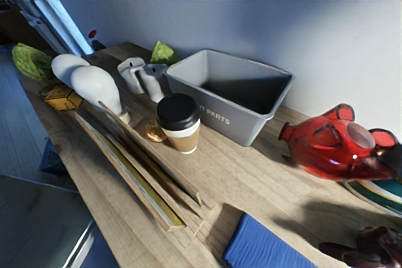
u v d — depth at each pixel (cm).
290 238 16.8
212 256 15.9
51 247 21.5
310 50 23.3
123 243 16.8
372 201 18.2
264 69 25.5
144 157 20.0
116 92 23.1
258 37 27.1
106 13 59.8
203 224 17.9
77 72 18.9
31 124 147.4
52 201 25.7
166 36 44.3
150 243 16.7
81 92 19.7
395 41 17.3
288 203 19.3
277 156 24.0
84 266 59.1
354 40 19.4
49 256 20.8
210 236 17.1
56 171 103.9
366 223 17.7
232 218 18.3
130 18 50.8
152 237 17.1
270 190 20.5
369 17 17.4
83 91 19.5
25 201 25.8
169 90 33.9
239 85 31.2
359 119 25.0
